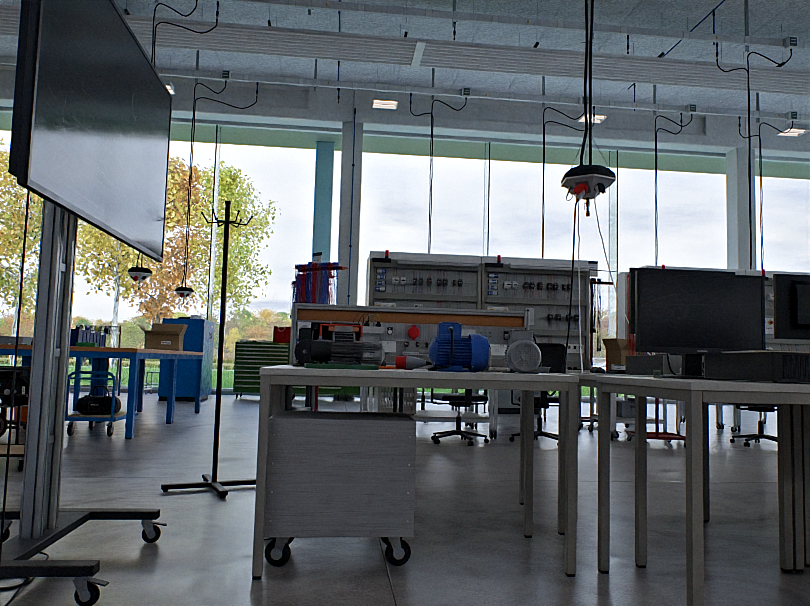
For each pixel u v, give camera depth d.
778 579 2.532
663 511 3.689
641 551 2.628
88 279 30.612
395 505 2.522
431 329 3.731
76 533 2.913
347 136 14.295
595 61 11.175
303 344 3.126
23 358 7.594
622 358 7.813
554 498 3.971
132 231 2.752
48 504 2.468
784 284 3.127
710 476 4.955
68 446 5.630
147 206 2.954
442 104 14.663
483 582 2.405
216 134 14.544
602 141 15.127
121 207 2.602
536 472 4.923
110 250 31.006
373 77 13.933
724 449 6.687
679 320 2.507
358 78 14.002
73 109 2.104
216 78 12.196
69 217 2.563
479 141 15.202
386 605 2.152
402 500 2.526
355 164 14.267
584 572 2.554
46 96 1.909
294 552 2.715
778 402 1.974
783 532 2.639
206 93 14.106
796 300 3.102
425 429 7.888
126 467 4.657
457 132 14.795
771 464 5.689
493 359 7.843
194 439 6.339
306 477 2.494
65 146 2.053
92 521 3.129
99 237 31.854
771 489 4.474
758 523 3.459
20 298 1.983
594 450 6.323
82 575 2.046
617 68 11.430
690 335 2.508
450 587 2.341
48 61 1.914
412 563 2.609
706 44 12.140
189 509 3.429
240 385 12.837
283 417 2.560
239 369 12.889
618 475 4.886
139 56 2.761
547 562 2.671
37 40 1.838
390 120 14.427
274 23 11.802
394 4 11.068
